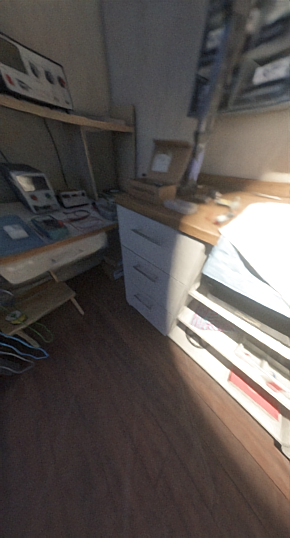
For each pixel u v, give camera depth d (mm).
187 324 728
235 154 661
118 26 793
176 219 415
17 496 620
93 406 759
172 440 698
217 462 674
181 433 713
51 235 569
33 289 1017
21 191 669
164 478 638
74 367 874
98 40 848
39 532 583
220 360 848
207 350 883
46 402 769
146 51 746
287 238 286
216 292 585
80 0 777
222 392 829
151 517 594
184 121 737
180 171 508
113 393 795
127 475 637
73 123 701
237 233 333
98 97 923
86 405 761
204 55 540
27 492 622
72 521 589
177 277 551
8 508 609
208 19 502
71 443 683
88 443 683
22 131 779
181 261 493
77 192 822
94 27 827
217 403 795
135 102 865
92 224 714
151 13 694
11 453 676
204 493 629
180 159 504
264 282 323
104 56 882
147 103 822
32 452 673
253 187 657
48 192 734
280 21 501
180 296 599
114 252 1384
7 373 810
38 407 758
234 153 662
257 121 589
